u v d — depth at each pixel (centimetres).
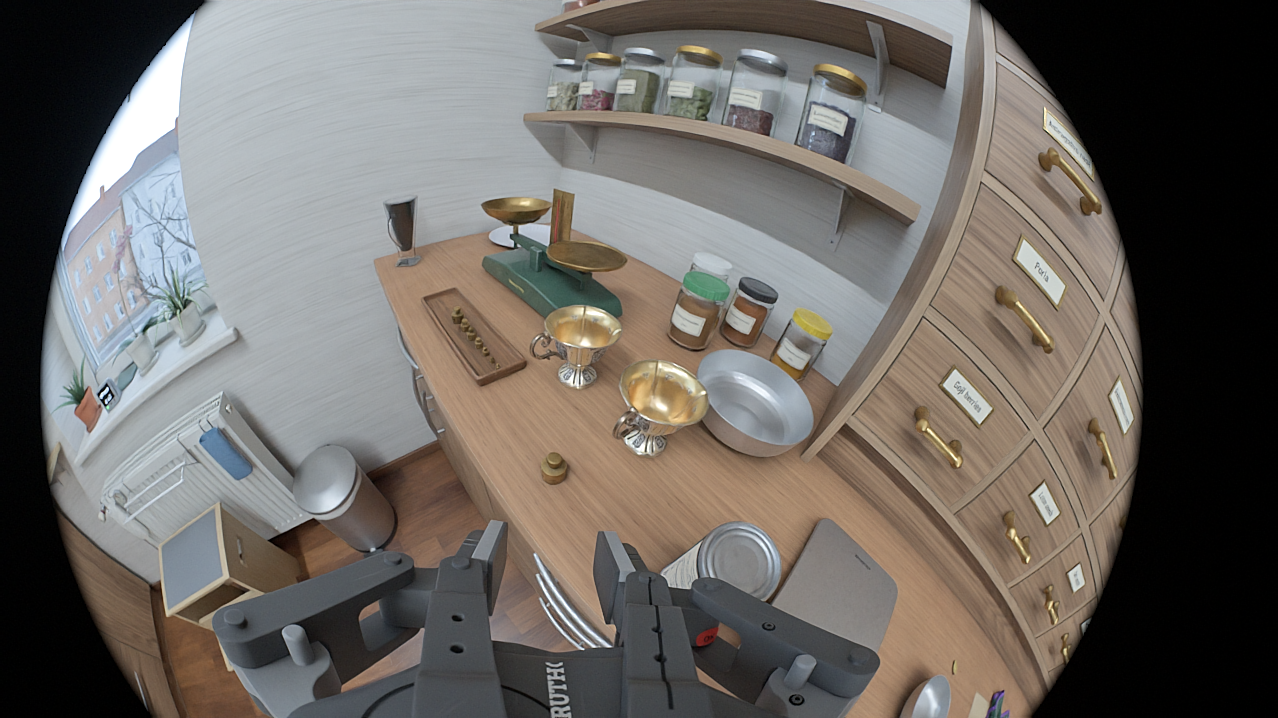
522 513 29.0
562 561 26.1
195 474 40.4
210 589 27.9
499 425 36.3
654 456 35.8
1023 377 10.4
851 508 32.2
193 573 26.7
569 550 27.0
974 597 15.6
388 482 115.3
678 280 75.7
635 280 70.0
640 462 35.2
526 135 73.2
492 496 57.8
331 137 40.5
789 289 54.7
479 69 50.3
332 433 89.1
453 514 111.8
